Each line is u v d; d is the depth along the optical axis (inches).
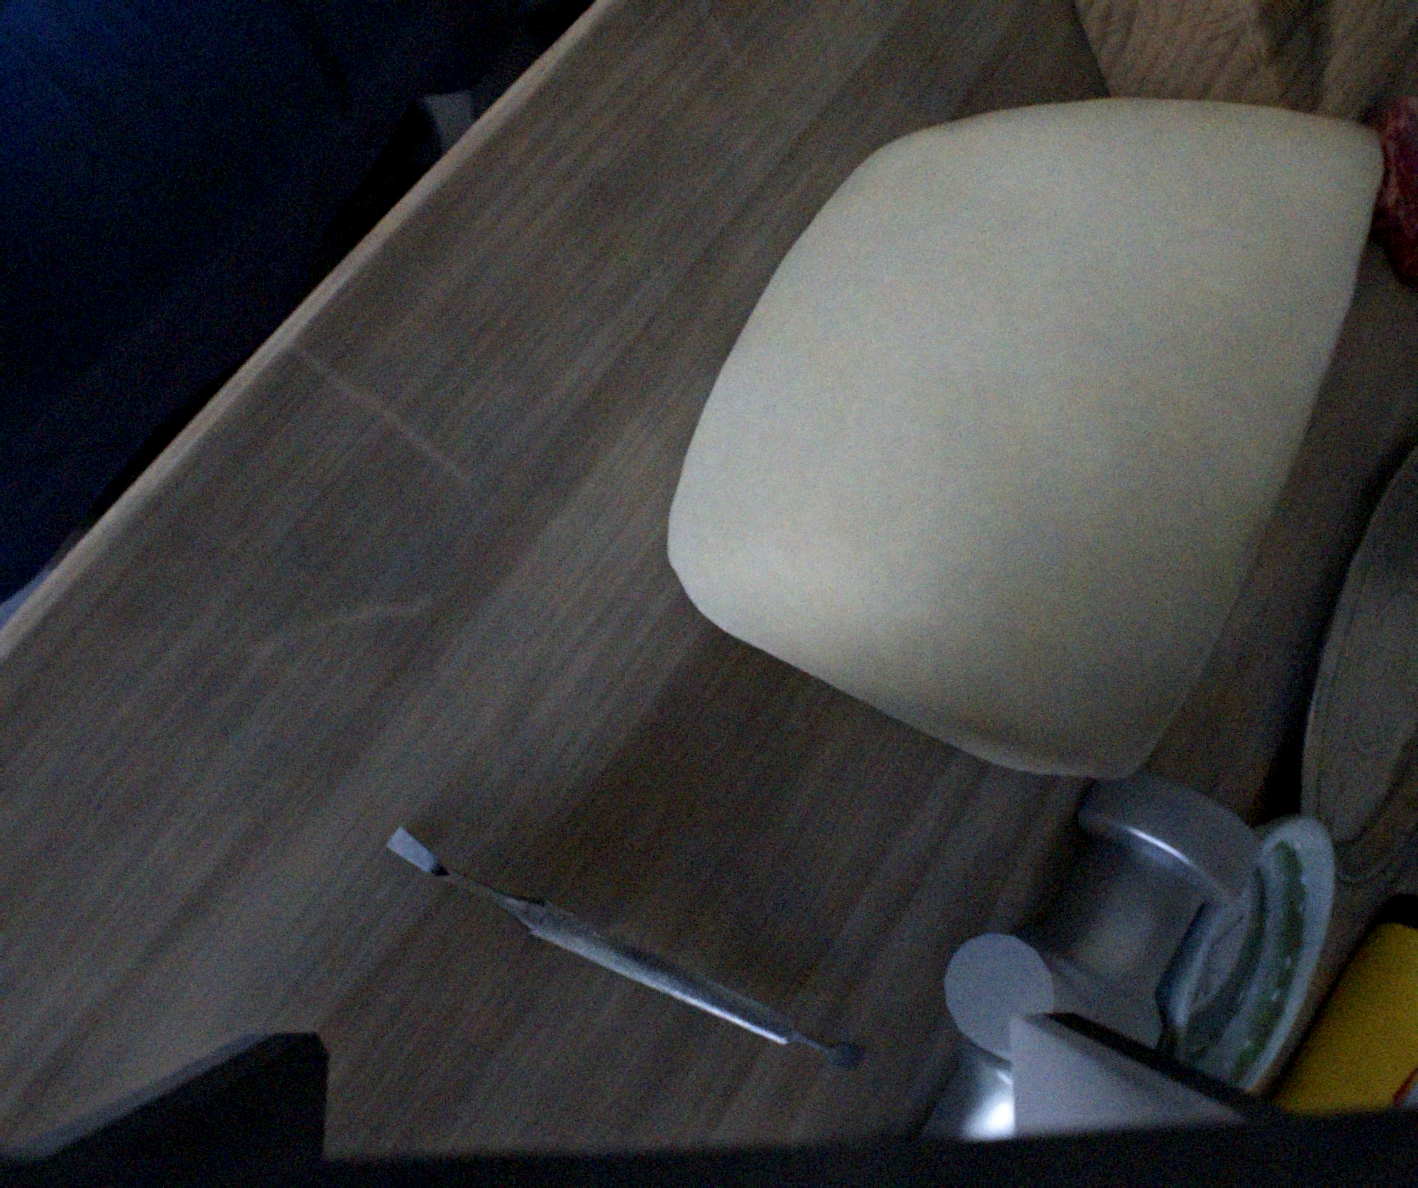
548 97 3.94
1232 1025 9.84
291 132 5.68
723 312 4.70
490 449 4.10
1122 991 6.41
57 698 3.28
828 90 4.83
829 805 5.89
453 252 3.83
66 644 3.26
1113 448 3.18
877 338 3.87
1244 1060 9.61
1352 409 9.81
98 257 5.07
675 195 4.40
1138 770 7.16
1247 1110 2.25
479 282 3.92
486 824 4.44
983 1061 6.53
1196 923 8.08
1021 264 3.61
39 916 3.36
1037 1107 3.21
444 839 4.32
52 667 3.25
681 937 5.34
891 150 4.73
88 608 3.28
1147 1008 6.43
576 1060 5.04
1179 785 6.87
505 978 4.66
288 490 3.62
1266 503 3.00
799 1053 6.19
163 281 5.65
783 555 3.92
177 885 3.64
